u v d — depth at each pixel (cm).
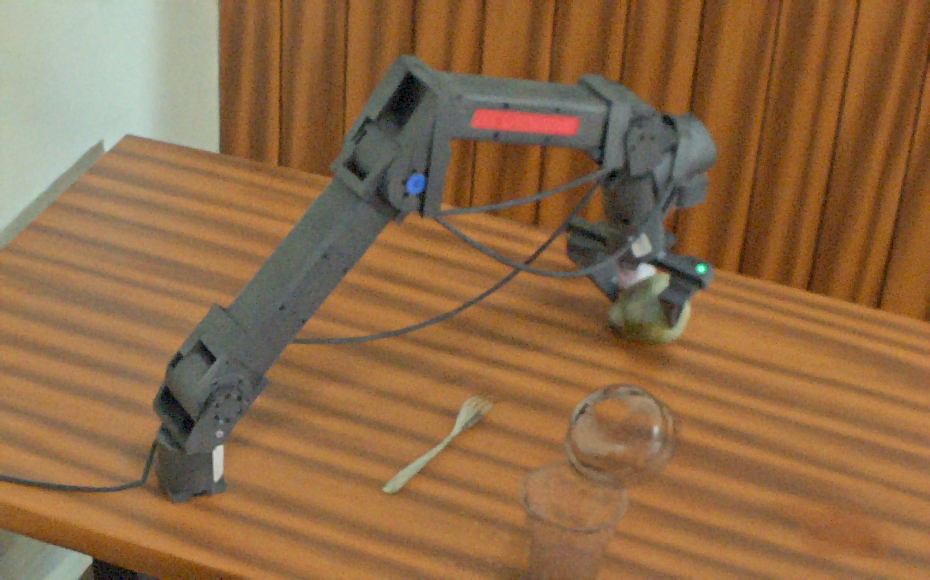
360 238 177.3
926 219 236.6
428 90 172.0
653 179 188.8
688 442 192.0
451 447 192.1
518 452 191.3
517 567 177.7
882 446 190.9
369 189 174.4
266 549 180.5
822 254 246.2
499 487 187.0
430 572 177.4
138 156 239.7
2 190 226.6
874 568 176.2
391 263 219.1
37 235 225.3
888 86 229.3
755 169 245.4
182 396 181.4
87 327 210.0
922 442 191.3
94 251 222.3
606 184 188.7
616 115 181.7
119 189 233.3
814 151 238.8
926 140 230.8
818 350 204.5
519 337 207.1
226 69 272.6
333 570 178.0
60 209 229.9
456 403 197.9
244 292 180.7
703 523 182.0
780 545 179.2
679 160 188.1
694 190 196.1
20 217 232.4
